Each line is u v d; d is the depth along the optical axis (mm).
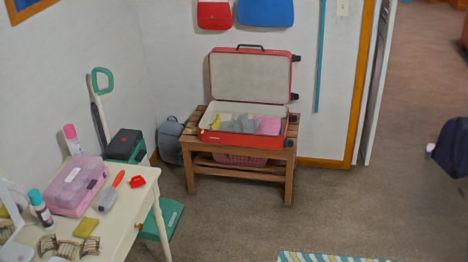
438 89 3709
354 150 2749
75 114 1902
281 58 2324
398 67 4136
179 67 2630
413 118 3300
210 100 2728
